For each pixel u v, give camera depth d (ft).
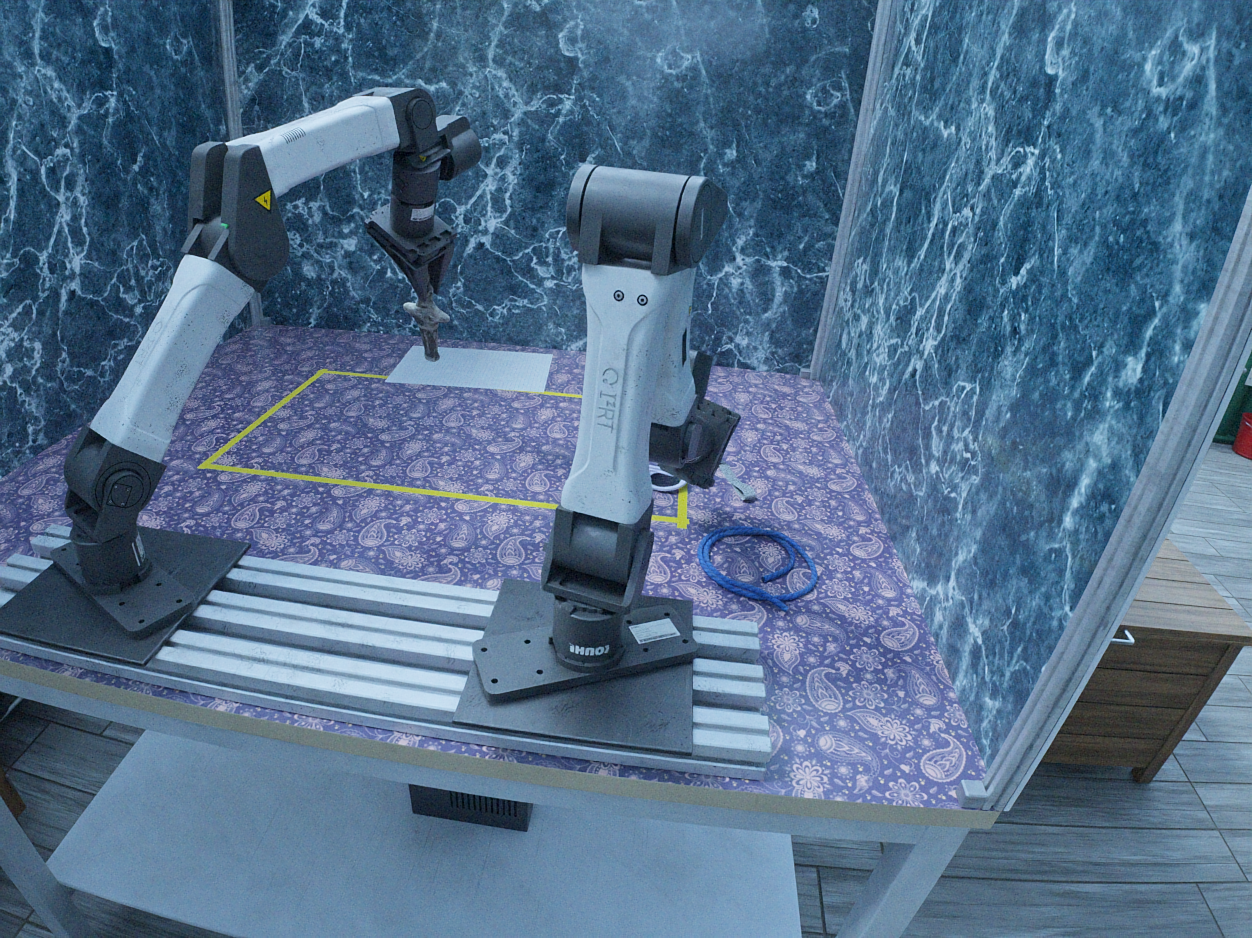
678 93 4.078
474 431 3.720
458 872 3.576
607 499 1.818
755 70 3.967
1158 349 1.423
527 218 4.538
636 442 1.765
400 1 3.963
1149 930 4.009
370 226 2.913
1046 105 1.960
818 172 4.205
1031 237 2.040
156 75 3.583
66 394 3.330
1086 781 5.161
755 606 2.597
